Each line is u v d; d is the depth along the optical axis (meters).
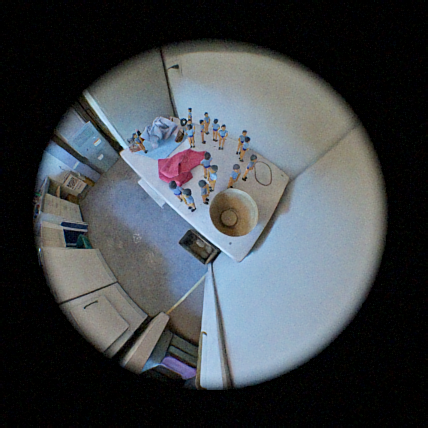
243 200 0.344
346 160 0.131
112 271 0.993
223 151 0.492
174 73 0.290
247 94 0.289
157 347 0.426
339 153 0.167
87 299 0.405
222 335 0.156
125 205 1.276
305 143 0.312
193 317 0.903
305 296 0.100
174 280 1.040
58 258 0.351
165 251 1.133
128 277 0.999
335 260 0.090
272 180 0.453
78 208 1.108
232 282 0.374
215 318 0.225
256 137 0.490
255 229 0.384
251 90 0.260
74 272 0.455
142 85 0.283
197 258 0.961
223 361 0.078
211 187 0.418
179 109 0.599
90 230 1.129
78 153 0.896
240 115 0.423
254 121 0.408
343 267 0.069
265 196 0.425
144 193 1.333
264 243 0.397
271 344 0.071
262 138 0.470
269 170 0.470
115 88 0.190
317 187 0.248
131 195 1.322
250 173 0.457
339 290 0.055
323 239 0.140
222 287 0.407
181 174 0.412
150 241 1.156
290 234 0.271
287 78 0.130
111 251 1.075
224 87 0.305
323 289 0.080
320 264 0.115
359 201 0.079
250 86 0.244
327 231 0.139
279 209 0.482
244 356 0.075
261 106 0.309
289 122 0.290
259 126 0.416
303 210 0.273
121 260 1.055
